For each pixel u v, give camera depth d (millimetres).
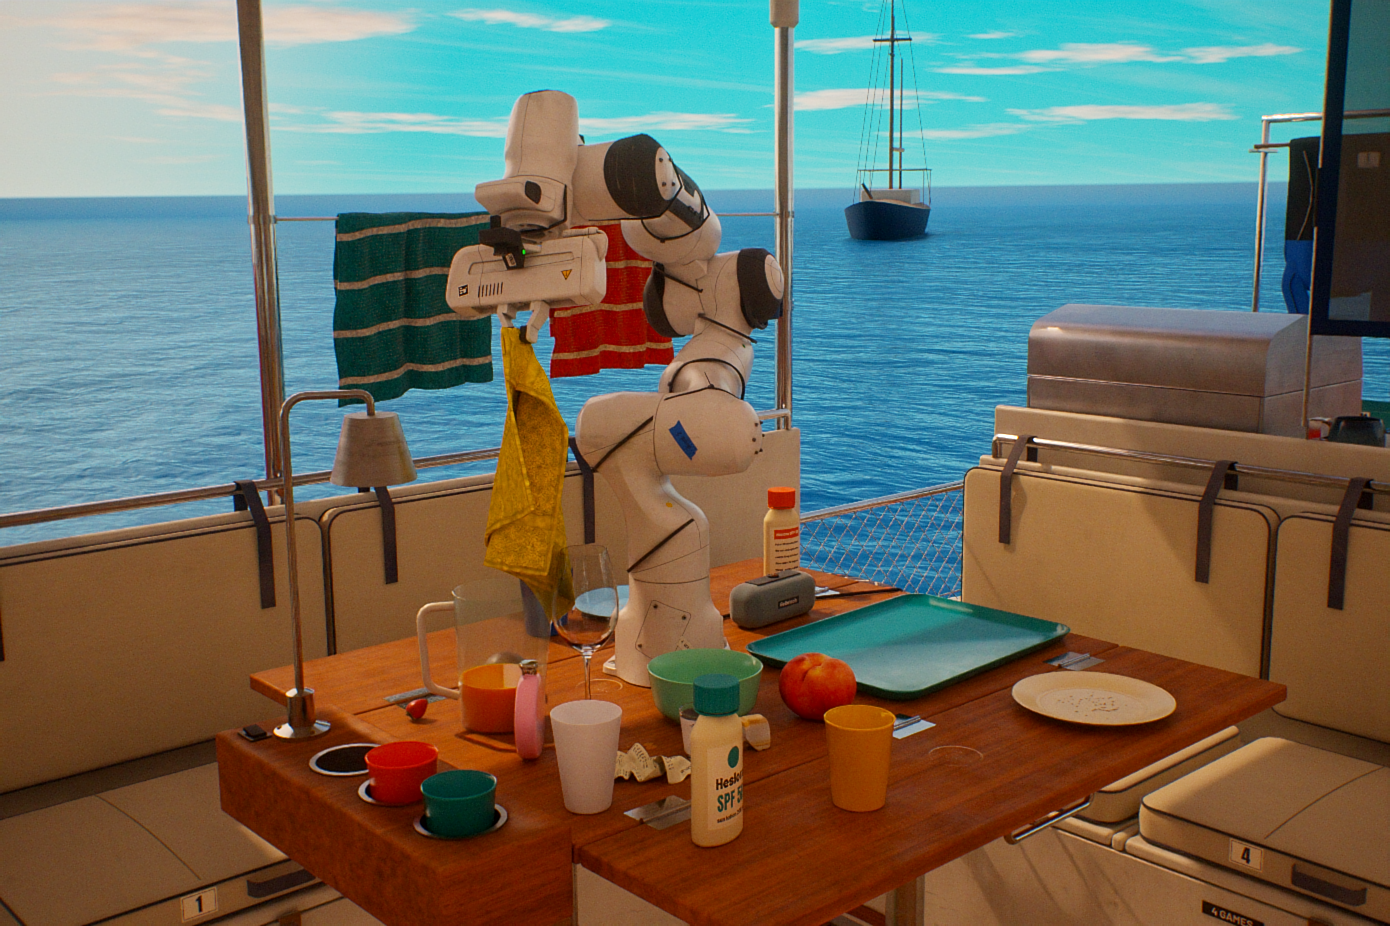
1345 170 2429
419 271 2712
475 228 2788
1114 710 1798
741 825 1461
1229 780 2283
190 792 2262
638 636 1928
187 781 2316
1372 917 1966
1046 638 2109
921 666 1984
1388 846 2039
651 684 1767
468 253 1715
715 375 1971
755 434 1866
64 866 2016
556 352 2948
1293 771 2309
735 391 2016
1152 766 2356
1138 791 2304
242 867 2022
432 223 2735
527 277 1678
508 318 1699
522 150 1704
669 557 1895
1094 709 1800
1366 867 1990
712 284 2098
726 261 2103
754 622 2166
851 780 1507
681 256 2035
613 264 3019
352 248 2622
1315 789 2231
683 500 1934
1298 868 2035
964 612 2236
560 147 1709
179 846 2071
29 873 2003
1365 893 1965
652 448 1874
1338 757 2384
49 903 1917
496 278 1697
